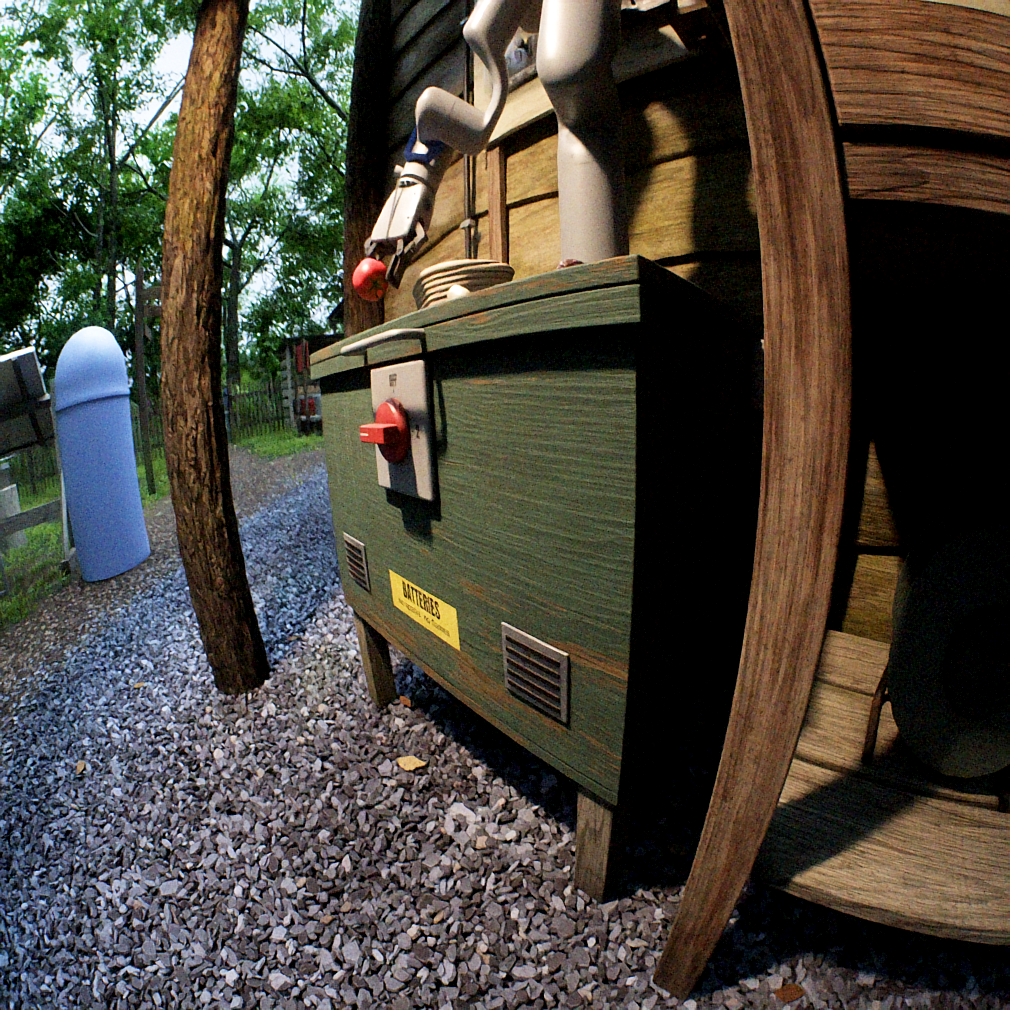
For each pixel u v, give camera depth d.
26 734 0.414
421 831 0.554
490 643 0.463
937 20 0.065
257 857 0.447
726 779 0.240
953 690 0.235
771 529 0.203
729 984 0.308
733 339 0.477
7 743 0.346
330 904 0.410
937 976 0.164
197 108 0.527
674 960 0.294
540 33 0.379
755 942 0.340
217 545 0.745
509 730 0.471
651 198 0.692
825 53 0.120
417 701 0.839
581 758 0.394
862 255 0.315
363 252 1.277
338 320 8.241
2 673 0.520
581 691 0.378
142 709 0.666
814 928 0.319
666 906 0.416
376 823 0.571
